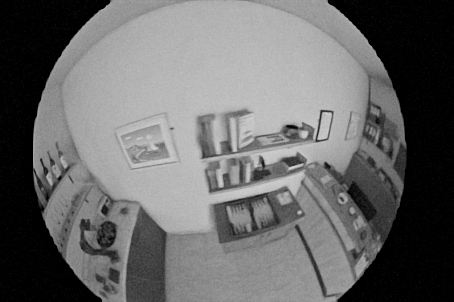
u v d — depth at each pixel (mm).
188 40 486
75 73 272
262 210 1103
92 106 530
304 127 765
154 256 962
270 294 621
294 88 721
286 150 1016
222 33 482
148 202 1139
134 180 960
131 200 1102
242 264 1123
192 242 1482
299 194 1388
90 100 497
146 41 421
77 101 434
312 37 438
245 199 1266
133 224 867
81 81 362
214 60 586
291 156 1066
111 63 419
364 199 444
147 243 977
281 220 961
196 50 534
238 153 727
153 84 602
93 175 850
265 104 776
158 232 1324
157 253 1053
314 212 1042
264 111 803
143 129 734
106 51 339
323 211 871
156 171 941
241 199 1274
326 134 984
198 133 828
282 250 1168
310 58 569
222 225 1031
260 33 484
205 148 708
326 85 698
